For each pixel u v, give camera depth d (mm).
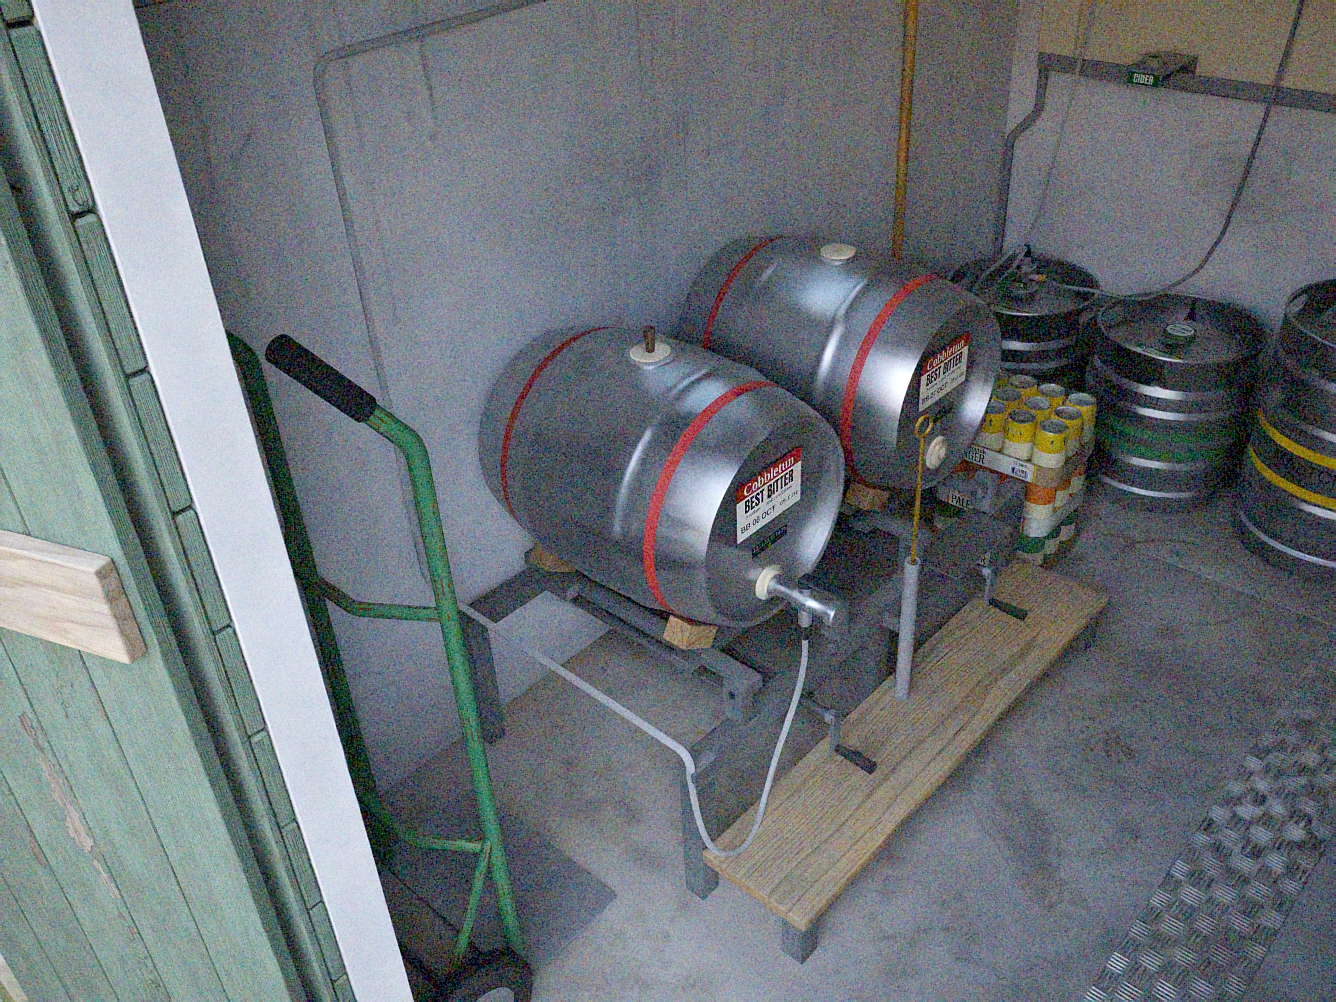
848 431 1986
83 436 841
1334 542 2430
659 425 1686
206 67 1444
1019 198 3057
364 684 2006
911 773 1958
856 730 2045
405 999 1345
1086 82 2806
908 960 1807
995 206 3102
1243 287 2766
